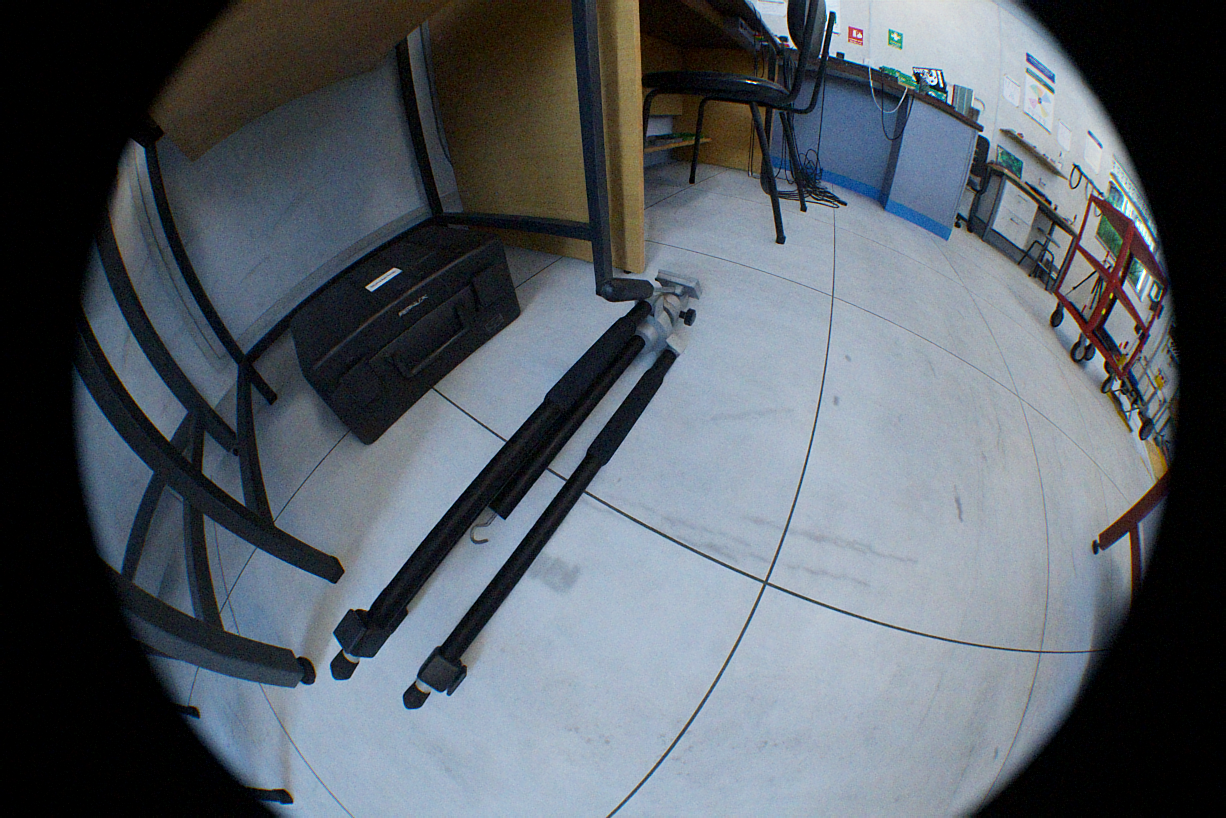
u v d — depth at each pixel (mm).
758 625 235
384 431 394
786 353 477
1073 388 352
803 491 325
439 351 427
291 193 351
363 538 288
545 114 460
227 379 339
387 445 383
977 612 162
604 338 353
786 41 859
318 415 421
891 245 865
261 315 393
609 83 371
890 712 128
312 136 320
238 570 195
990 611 152
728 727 167
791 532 295
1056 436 276
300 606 204
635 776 137
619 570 284
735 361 468
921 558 241
